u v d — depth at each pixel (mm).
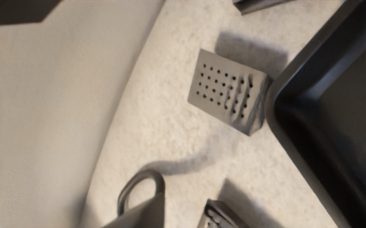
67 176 270
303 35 142
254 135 166
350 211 128
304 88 138
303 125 142
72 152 252
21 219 261
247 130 153
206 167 190
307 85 137
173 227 218
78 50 183
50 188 264
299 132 140
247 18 159
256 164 168
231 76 155
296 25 144
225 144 178
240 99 153
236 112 156
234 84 154
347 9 111
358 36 123
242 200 177
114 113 254
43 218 287
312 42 121
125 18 190
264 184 167
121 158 249
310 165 131
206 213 178
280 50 150
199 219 200
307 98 141
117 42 201
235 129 173
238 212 180
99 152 278
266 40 154
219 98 161
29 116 191
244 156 172
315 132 142
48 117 206
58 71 184
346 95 133
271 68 155
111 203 271
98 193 286
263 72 144
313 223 153
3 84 155
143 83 218
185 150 199
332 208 126
